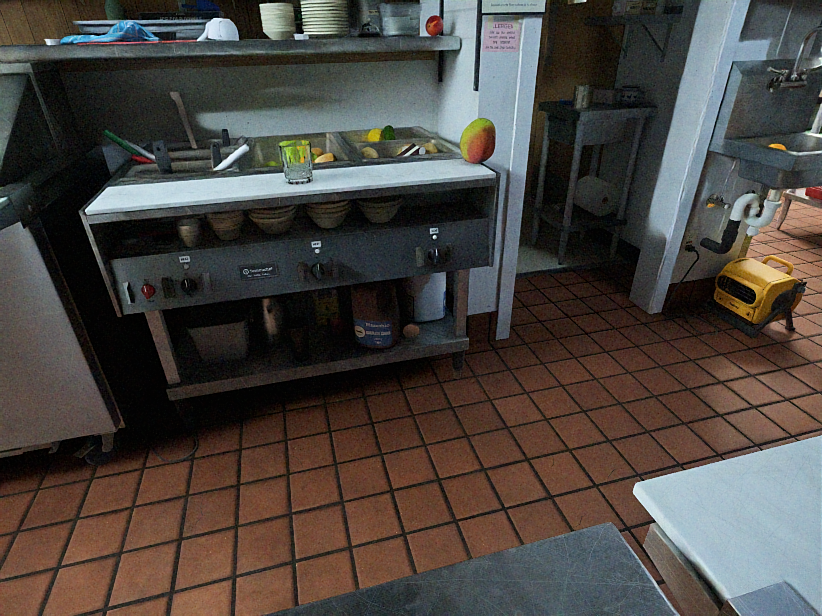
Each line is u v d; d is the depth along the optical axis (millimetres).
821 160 1686
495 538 1332
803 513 375
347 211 1390
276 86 1869
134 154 1511
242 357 1728
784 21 1809
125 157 1852
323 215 1355
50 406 1357
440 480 1509
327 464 1572
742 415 1734
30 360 1280
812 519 370
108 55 1473
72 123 1574
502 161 1787
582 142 2506
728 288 2227
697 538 358
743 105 1860
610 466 1543
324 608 295
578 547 327
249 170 1422
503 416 1751
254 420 1757
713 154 2015
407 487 1488
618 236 2856
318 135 1911
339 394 1874
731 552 348
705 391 1851
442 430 1695
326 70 1887
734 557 345
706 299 2412
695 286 2348
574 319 2326
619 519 1378
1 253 1140
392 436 1675
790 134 1959
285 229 1378
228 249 1308
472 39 1634
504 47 1595
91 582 1245
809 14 1822
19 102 1293
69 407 1374
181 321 2220
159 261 1274
